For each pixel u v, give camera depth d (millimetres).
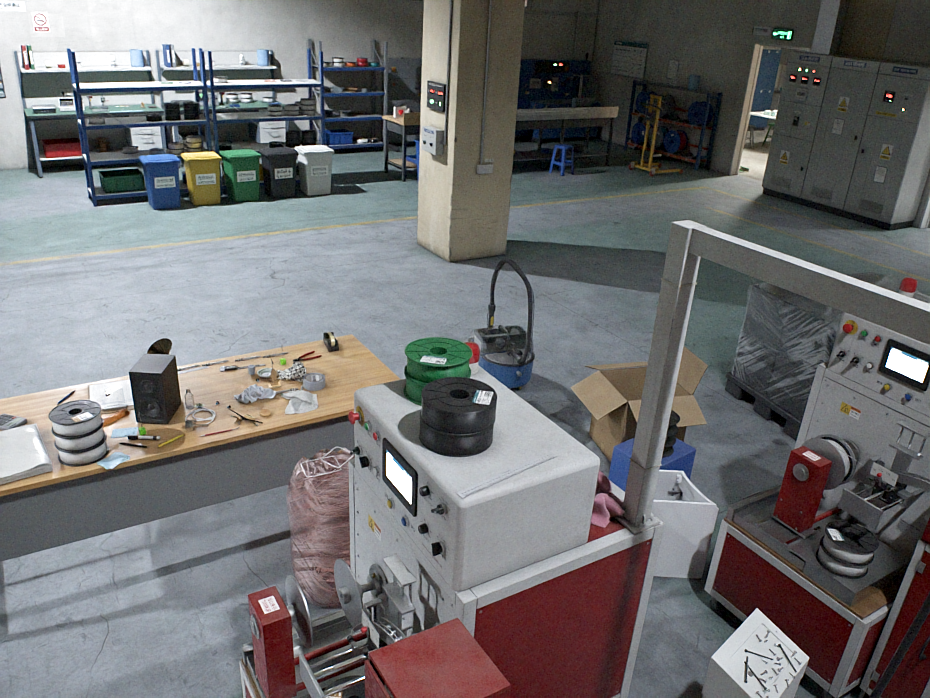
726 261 1743
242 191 9711
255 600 2202
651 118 12234
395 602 2033
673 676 3191
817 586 2995
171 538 3826
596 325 6624
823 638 3009
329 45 12510
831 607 2948
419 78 13403
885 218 10111
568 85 15087
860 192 10348
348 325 6357
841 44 10811
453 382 2061
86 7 10534
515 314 6759
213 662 3137
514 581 1964
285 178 9933
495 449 2014
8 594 3409
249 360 4013
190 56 11469
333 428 3663
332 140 12728
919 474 2965
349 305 6756
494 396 2001
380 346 6016
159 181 9130
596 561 2114
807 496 3075
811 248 9159
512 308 6884
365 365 4028
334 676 2362
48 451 3152
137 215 8995
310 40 12265
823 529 3216
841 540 2929
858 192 10373
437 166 7794
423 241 8360
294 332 6175
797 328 4897
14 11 10116
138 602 3417
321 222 9080
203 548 3772
